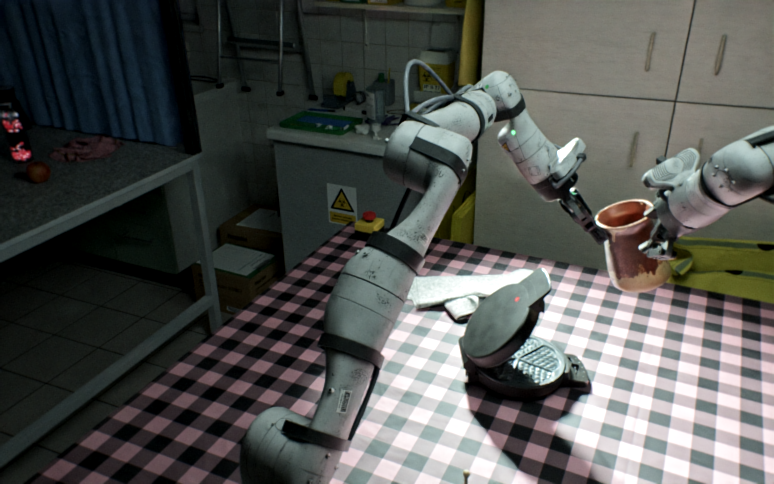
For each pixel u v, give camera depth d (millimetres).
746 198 856
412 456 1253
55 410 2214
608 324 1633
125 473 1234
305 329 1625
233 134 3386
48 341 2936
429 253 1969
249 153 3475
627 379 1449
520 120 1162
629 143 2130
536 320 1330
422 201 874
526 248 2429
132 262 3283
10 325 3053
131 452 1279
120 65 2598
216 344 1577
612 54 2048
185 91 2451
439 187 872
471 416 1347
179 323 2656
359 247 2008
